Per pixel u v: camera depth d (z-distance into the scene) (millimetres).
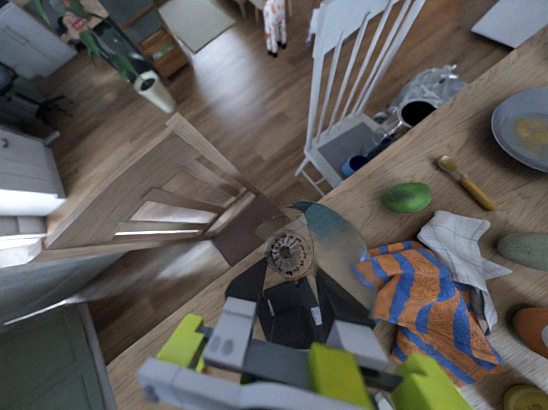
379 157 256
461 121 247
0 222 1168
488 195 217
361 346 64
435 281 166
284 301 223
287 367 59
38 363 788
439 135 248
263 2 1195
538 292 186
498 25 941
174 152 233
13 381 711
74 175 1442
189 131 219
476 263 190
